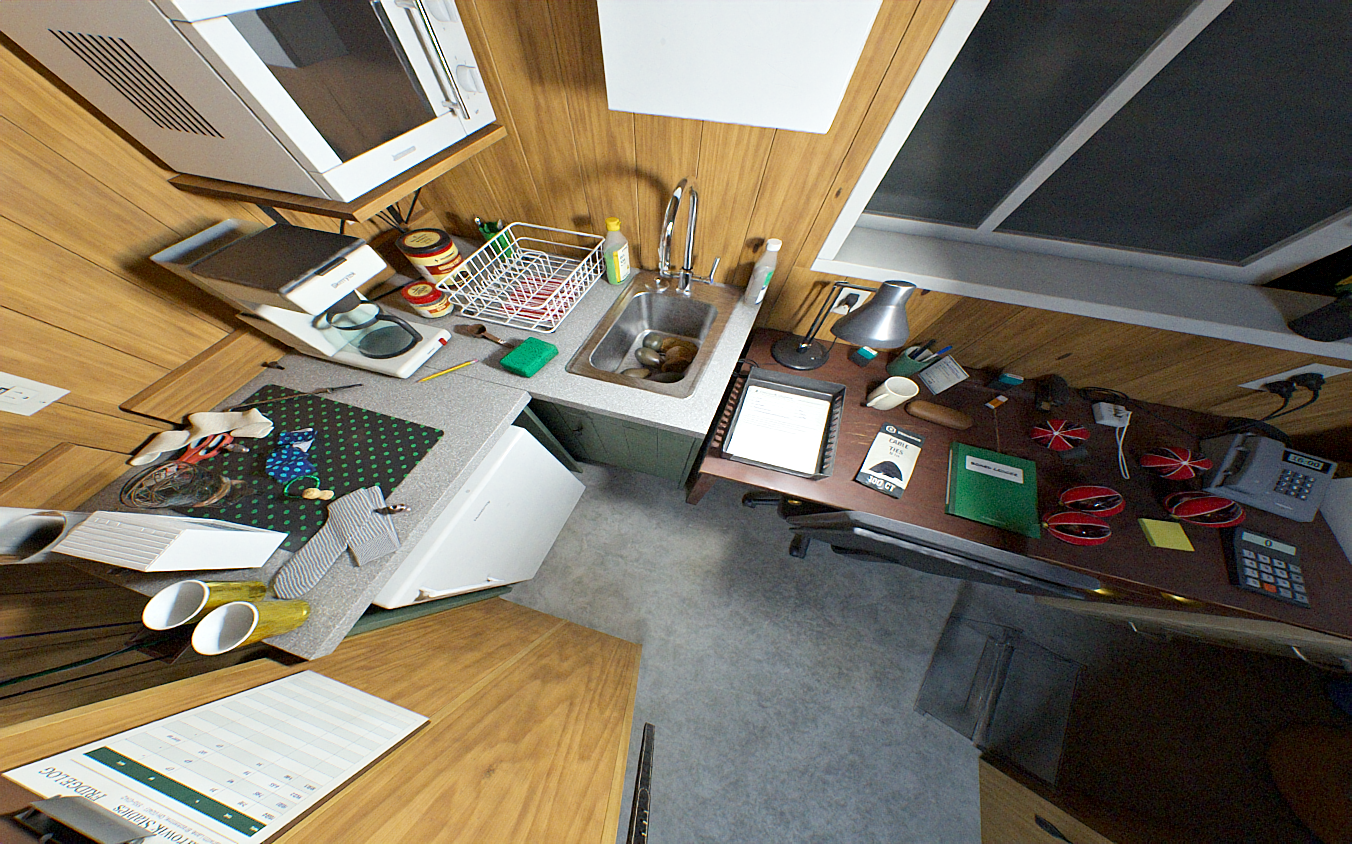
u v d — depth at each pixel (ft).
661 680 3.974
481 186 3.068
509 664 2.563
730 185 2.484
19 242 1.722
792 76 1.589
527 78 2.217
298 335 2.385
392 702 1.744
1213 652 4.146
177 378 2.323
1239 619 2.889
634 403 2.575
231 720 1.325
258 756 1.209
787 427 3.018
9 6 1.335
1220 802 3.477
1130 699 3.906
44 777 0.958
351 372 2.717
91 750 1.065
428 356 2.742
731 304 3.151
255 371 2.682
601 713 2.246
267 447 2.356
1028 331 2.916
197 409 2.466
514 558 3.538
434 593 2.159
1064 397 3.017
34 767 0.975
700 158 2.373
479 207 3.294
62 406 2.021
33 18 1.353
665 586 4.493
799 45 1.493
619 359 3.431
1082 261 2.813
